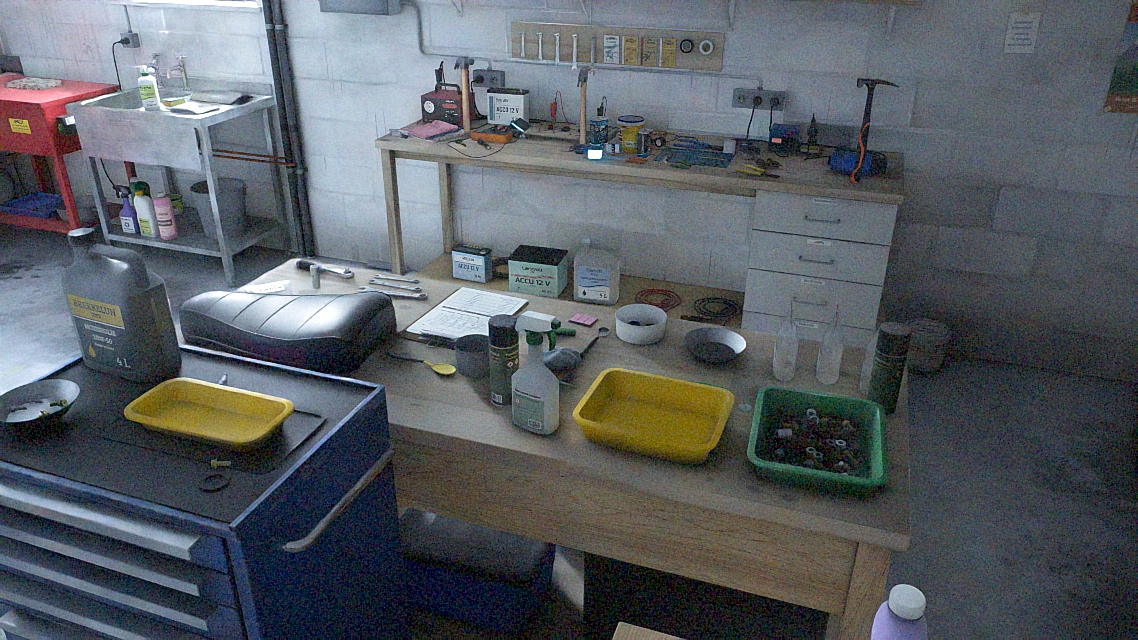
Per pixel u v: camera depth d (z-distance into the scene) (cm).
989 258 358.9
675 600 183.4
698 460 164.2
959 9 324.2
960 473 301.5
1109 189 332.6
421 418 179.9
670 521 167.9
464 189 431.2
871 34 338.2
